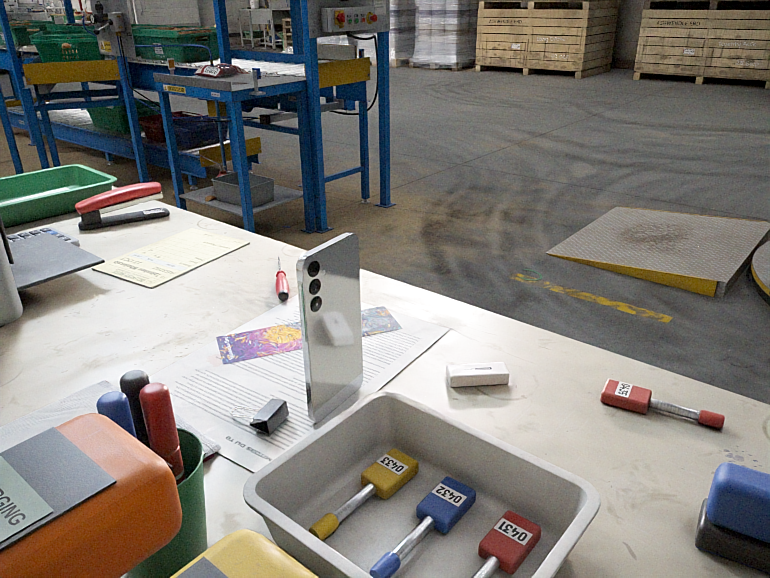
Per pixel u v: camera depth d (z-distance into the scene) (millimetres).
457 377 614
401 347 687
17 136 6179
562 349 681
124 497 255
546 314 2655
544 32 9464
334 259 530
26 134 6261
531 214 3825
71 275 881
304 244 3431
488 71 10380
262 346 693
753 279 2905
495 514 466
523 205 3985
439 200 4106
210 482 505
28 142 5919
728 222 3461
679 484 495
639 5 10024
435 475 503
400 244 3409
